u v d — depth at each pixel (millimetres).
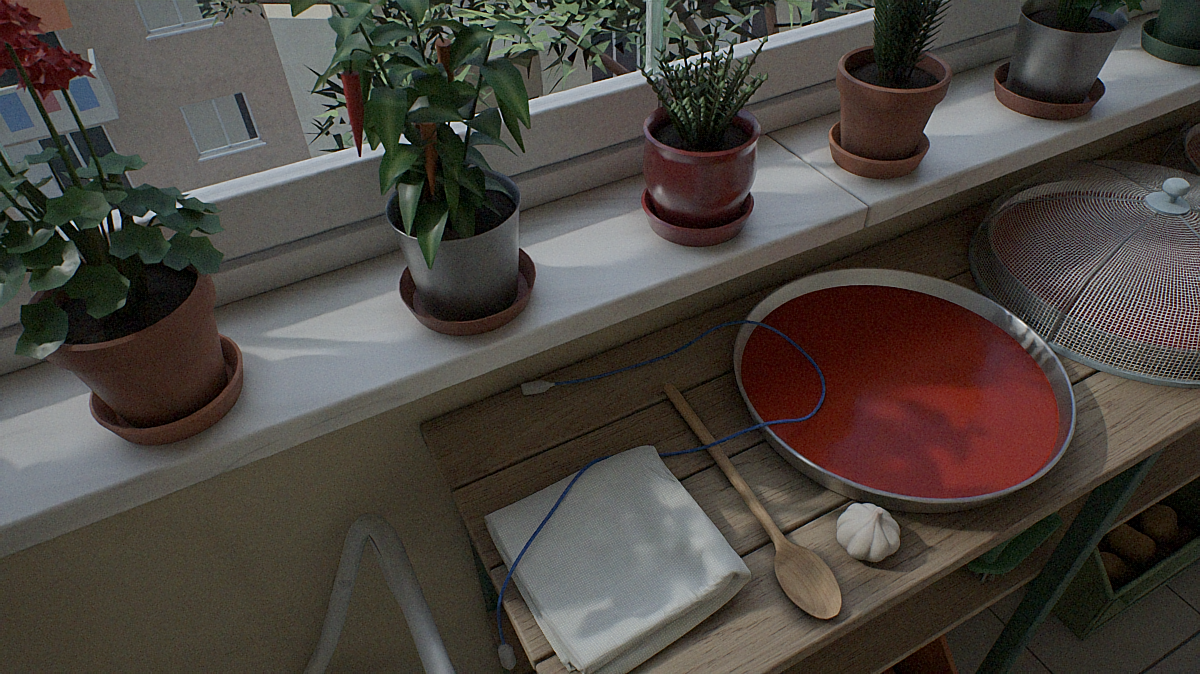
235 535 827
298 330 694
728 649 659
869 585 697
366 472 863
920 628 1022
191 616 868
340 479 850
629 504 738
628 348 924
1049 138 890
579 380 883
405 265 757
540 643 668
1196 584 1548
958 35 976
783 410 823
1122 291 931
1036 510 747
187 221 562
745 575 673
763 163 870
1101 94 918
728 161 701
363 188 722
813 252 1007
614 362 908
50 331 493
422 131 583
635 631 643
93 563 761
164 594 829
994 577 1061
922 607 1043
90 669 843
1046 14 915
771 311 934
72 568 753
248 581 877
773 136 913
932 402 824
